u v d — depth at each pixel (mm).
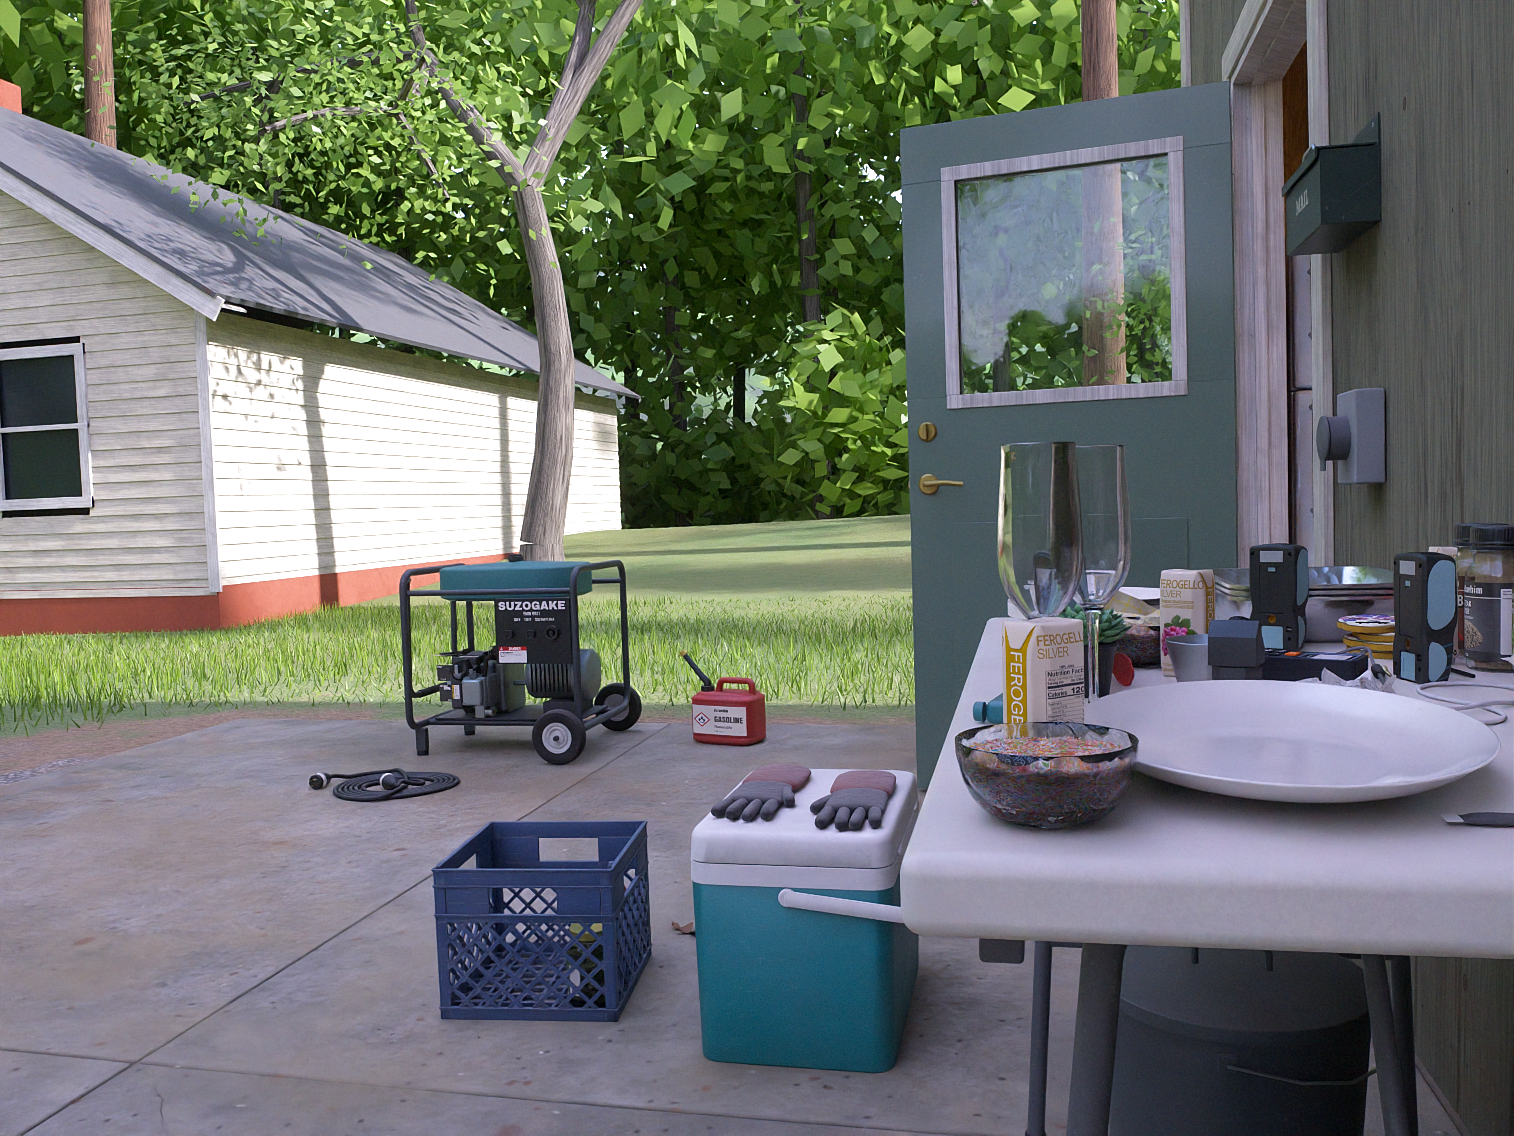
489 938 2611
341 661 7431
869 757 4326
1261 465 3386
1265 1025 1240
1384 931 564
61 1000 2327
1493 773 737
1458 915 556
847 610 10094
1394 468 1975
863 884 1913
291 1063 2034
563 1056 2034
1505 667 1120
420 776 4184
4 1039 2153
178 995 2340
